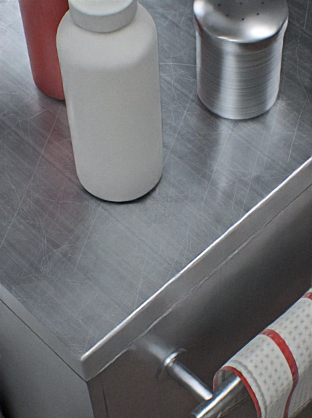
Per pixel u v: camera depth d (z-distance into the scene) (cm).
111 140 71.2
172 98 83.1
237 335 91.6
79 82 67.0
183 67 84.9
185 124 81.6
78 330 71.7
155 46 67.0
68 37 65.6
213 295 81.1
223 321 86.5
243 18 81.2
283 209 81.1
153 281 73.7
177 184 78.4
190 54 85.7
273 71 78.5
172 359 81.9
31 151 80.6
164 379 83.4
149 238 75.8
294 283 94.6
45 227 76.6
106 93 67.1
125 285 73.6
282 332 83.0
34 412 96.2
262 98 80.1
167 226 76.3
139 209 77.2
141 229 76.2
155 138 73.8
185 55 85.7
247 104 80.0
